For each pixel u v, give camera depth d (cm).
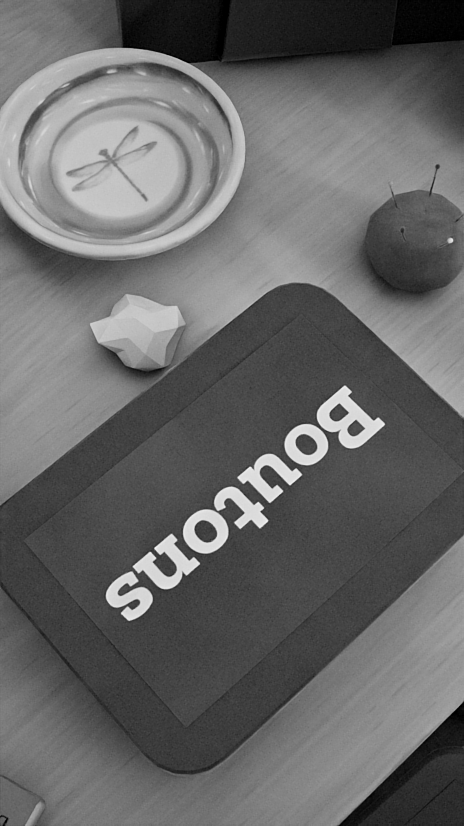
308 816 31.3
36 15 44.0
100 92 40.8
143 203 39.1
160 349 36.2
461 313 38.4
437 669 33.1
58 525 29.9
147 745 27.5
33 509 30.1
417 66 43.1
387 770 31.9
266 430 31.1
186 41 41.7
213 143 39.6
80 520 29.9
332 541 29.8
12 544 29.7
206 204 38.1
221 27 41.4
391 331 38.0
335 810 31.3
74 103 40.6
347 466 30.7
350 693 32.8
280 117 41.9
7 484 35.5
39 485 30.4
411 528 30.0
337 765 31.9
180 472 30.6
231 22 39.9
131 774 31.7
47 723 32.3
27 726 32.2
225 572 29.4
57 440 36.1
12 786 30.4
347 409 31.4
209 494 30.3
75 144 40.2
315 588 29.2
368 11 40.3
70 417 36.5
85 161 39.8
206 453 30.8
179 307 38.3
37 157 39.7
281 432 31.1
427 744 58.8
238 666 28.3
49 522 29.9
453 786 45.7
